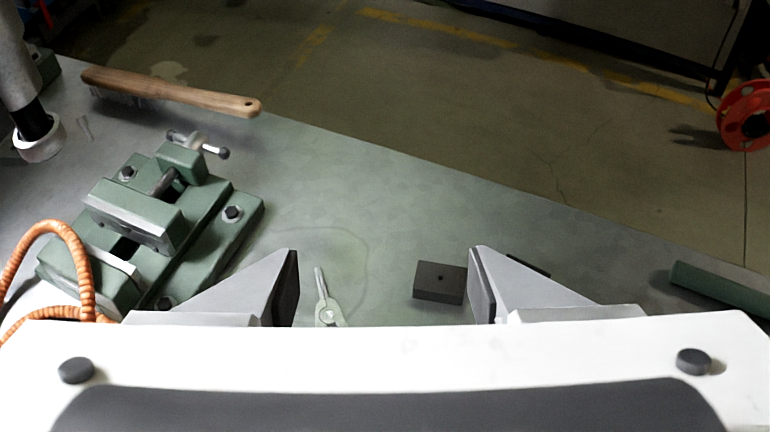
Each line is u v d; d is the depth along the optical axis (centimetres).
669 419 5.0
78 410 5.3
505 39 224.7
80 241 44.6
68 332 9.4
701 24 185.8
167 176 52.9
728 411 7.0
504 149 186.1
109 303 44.2
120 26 240.6
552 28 230.2
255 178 59.0
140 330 9.5
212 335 9.4
